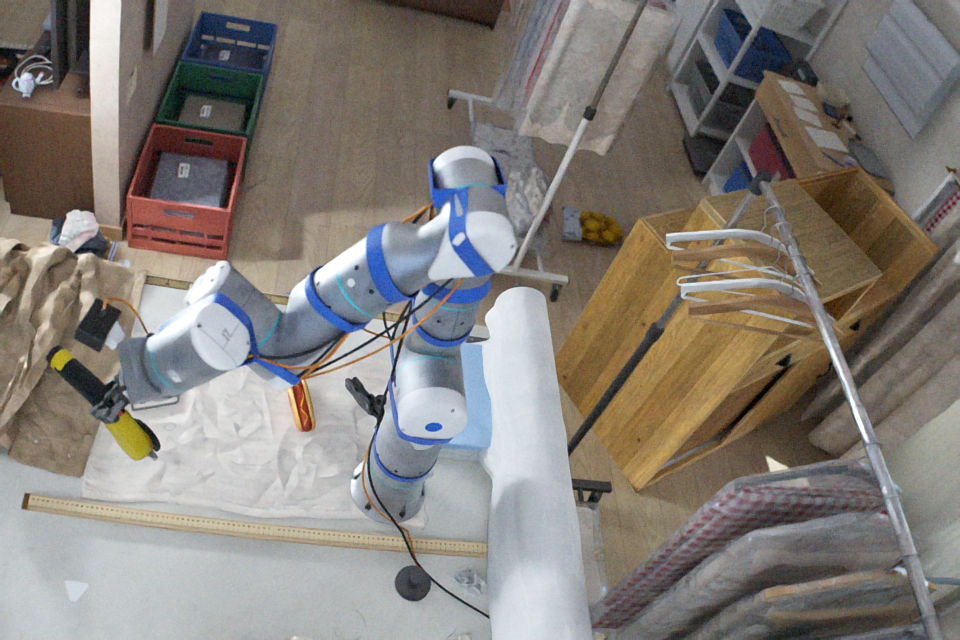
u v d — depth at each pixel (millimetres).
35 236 2875
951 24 3246
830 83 4146
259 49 3889
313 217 3391
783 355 2530
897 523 1194
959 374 2688
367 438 1729
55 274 1734
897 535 1187
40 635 1253
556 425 1576
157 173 3043
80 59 2755
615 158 4394
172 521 1464
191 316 1071
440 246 1071
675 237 1731
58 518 1398
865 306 2745
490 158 1150
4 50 3483
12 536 1343
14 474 1418
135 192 2896
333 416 1738
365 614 1480
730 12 4643
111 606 1332
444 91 4309
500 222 1050
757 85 4536
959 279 2822
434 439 1380
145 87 2920
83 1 2448
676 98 5001
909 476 3099
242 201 3325
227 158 3244
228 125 3418
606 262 3789
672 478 3082
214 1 4260
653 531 2897
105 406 1239
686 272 2517
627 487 2990
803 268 1551
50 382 1565
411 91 4215
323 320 1141
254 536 1500
